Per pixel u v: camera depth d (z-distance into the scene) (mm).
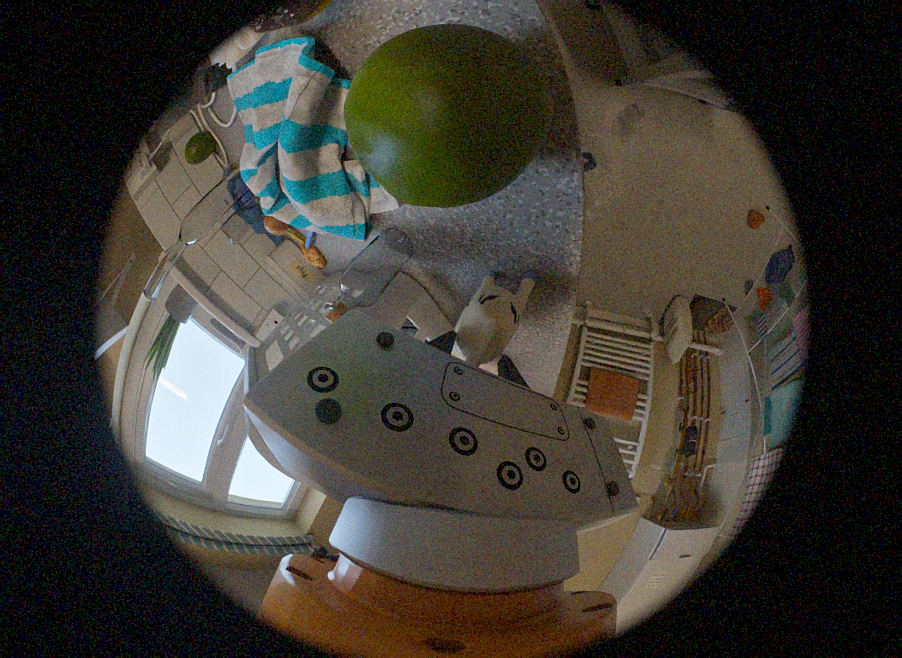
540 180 87
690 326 607
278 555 281
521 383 115
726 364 491
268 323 381
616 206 654
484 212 123
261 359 219
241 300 332
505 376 120
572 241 107
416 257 201
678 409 636
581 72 271
